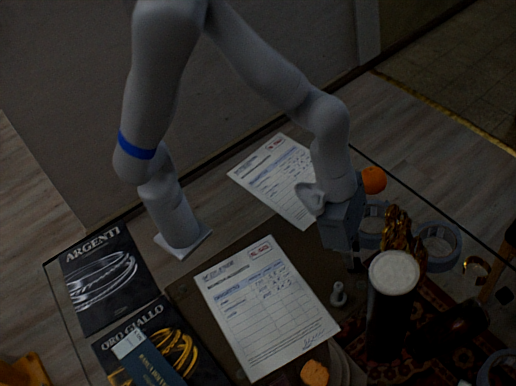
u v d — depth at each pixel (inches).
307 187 33.02
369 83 100.00
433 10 105.79
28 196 103.19
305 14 85.39
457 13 111.32
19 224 97.10
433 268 34.42
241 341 35.60
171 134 84.09
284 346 34.28
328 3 86.88
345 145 29.71
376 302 24.86
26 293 82.58
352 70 100.29
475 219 68.63
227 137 91.75
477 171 75.09
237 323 36.87
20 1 58.21
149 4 20.81
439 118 86.70
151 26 21.33
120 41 69.34
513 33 99.51
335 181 30.92
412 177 78.53
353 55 98.58
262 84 25.79
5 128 128.52
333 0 87.13
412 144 83.96
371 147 86.36
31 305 80.22
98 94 72.18
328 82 98.10
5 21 58.53
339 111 27.59
